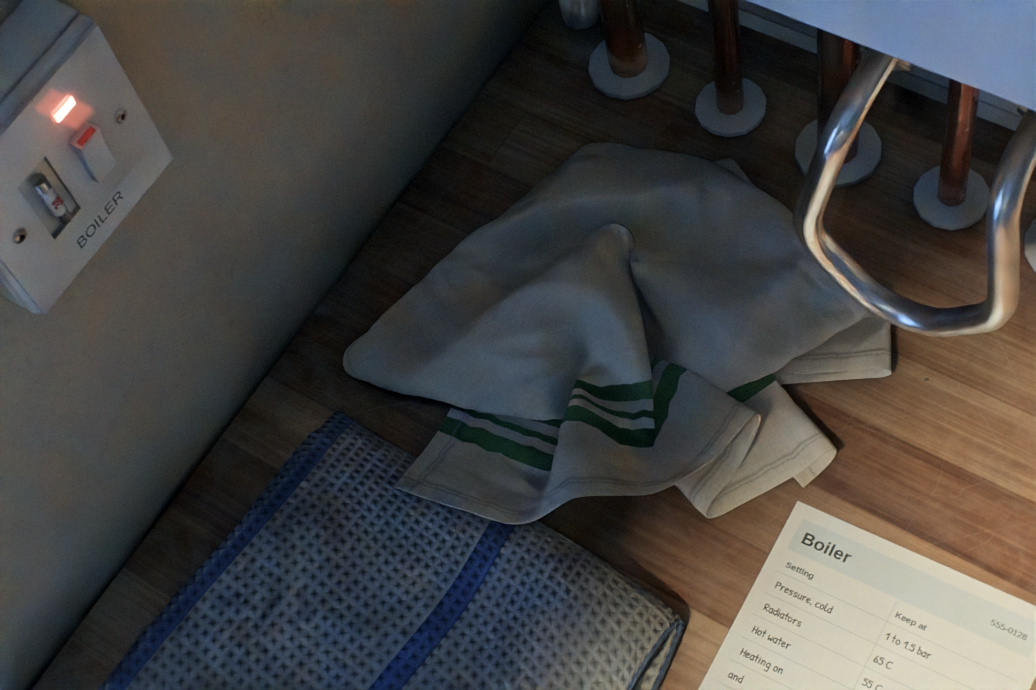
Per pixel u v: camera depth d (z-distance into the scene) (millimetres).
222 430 857
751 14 924
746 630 756
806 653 746
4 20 599
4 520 731
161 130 710
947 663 734
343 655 765
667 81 916
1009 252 613
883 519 772
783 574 766
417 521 791
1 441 706
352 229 883
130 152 639
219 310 807
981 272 826
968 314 658
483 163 909
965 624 741
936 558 759
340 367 861
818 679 740
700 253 841
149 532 832
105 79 608
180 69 703
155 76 691
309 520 798
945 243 838
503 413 818
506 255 861
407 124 886
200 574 795
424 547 784
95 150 614
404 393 835
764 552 774
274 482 817
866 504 777
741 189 840
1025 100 364
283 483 812
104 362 745
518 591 759
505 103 927
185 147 729
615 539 789
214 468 843
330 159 835
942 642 739
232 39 725
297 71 778
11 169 586
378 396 848
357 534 792
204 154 743
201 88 721
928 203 845
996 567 752
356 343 863
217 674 768
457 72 908
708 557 777
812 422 794
